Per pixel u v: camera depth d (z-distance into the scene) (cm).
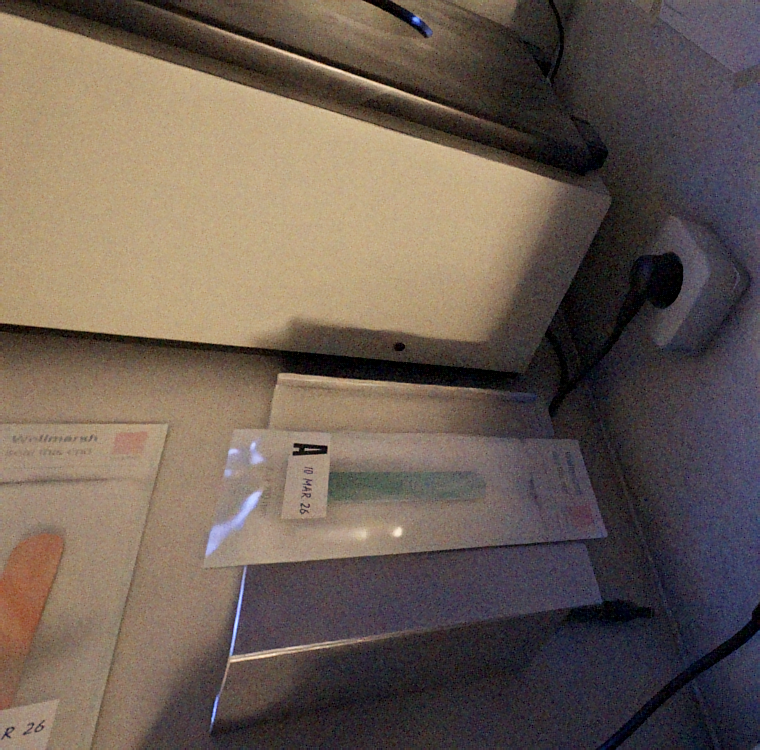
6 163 28.6
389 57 36.7
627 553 43.9
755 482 36.9
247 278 36.7
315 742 27.2
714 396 41.5
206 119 30.4
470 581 29.1
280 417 31.3
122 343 38.3
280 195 34.2
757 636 34.6
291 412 31.9
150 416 35.4
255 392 40.0
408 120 35.2
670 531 43.0
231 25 29.5
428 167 36.2
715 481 39.9
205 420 36.8
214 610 29.3
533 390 53.4
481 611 28.2
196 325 37.5
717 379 41.6
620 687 35.8
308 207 35.2
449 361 47.0
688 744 35.0
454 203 38.4
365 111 34.4
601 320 57.5
